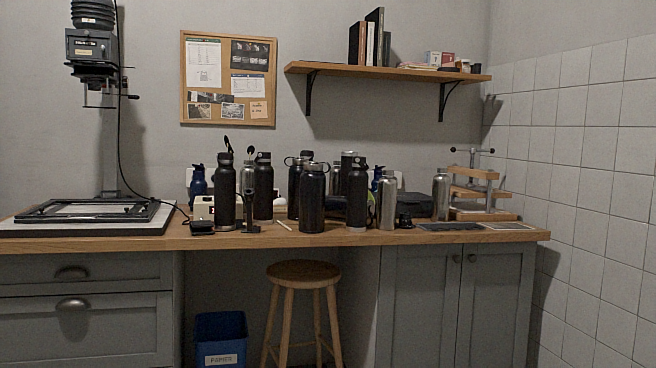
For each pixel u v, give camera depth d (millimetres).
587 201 1696
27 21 1839
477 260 1780
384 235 1603
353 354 1990
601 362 1624
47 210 1572
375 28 1975
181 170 2049
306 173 1564
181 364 1923
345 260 2127
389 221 1666
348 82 2183
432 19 2245
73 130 1927
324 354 2318
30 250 1342
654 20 1437
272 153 2137
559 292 1830
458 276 1759
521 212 2065
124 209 1514
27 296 1415
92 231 1414
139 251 1471
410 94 2264
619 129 1562
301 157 1787
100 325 1477
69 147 1931
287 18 2081
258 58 2059
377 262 1707
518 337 1859
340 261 2211
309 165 1560
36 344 1437
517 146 2097
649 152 1452
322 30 2125
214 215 1580
